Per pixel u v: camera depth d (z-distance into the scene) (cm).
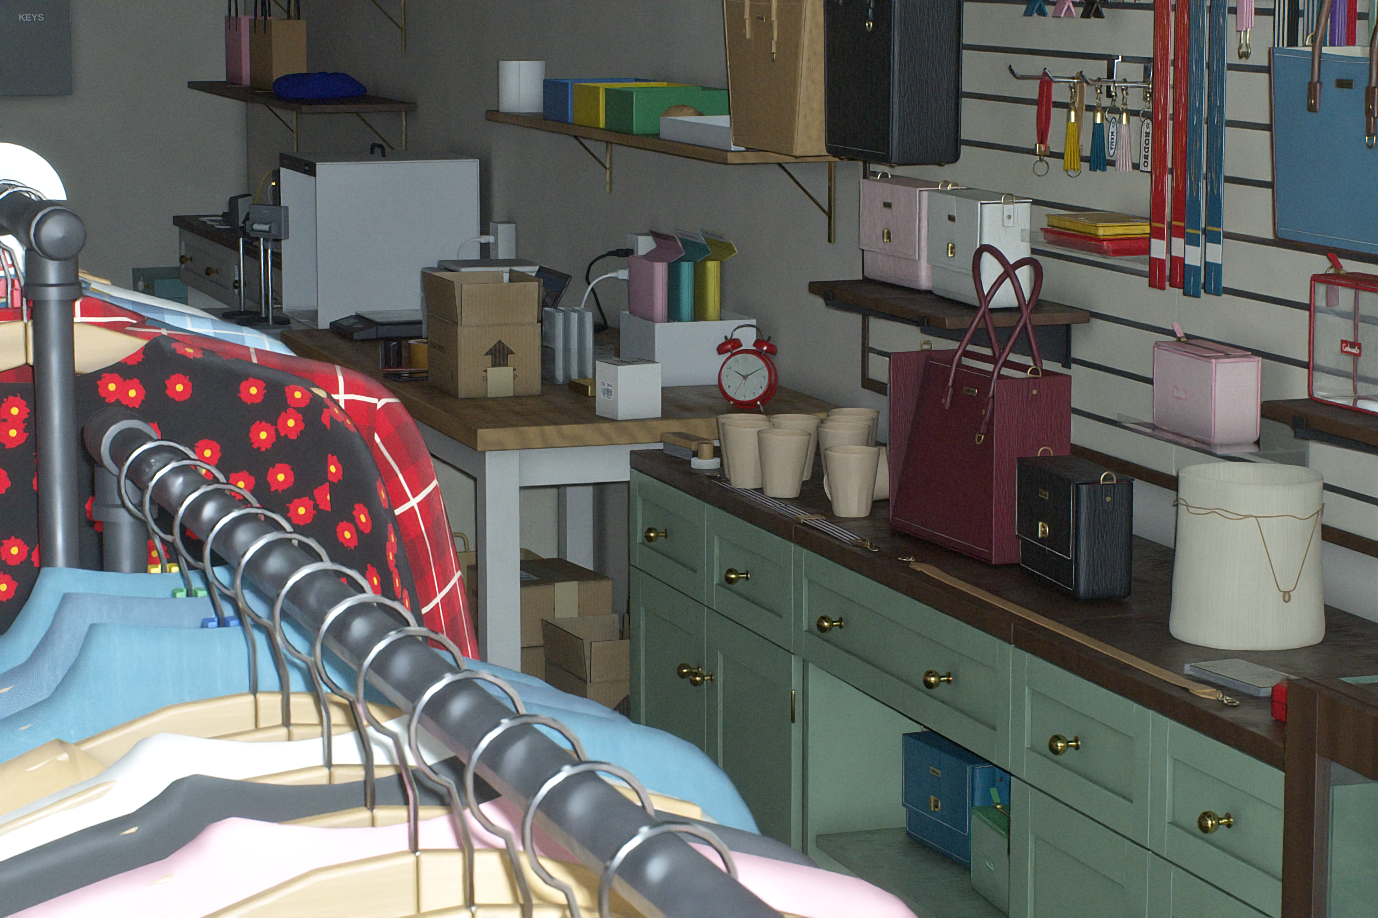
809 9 549.2
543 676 670.6
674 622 576.6
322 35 998.6
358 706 133.8
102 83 1089.9
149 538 233.8
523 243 811.9
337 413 238.0
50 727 167.6
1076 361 527.0
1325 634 438.3
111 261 1098.6
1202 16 455.2
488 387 631.7
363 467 238.5
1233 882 391.0
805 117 554.9
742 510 541.7
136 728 161.7
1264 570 426.5
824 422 559.8
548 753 116.1
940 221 529.9
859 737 527.0
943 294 532.0
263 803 147.1
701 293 652.4
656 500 582.5
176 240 1104.3
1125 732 415.6
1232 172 473.7
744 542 541.6
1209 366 459.5
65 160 1089.5
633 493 594.3
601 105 674.0
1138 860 413.8
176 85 1097.4
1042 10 501.2
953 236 524.6
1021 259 499.3
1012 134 542.0
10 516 230.5
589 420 602.6
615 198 743.0
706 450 574.7
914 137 520.8
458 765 150.0
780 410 615.1
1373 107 382.9
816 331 632.6
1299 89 399.6
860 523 521.0
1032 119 534.6
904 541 505.6
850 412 573.6
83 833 146.4
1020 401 481.3
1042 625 443.6
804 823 527.8
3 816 153.2
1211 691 404.0
